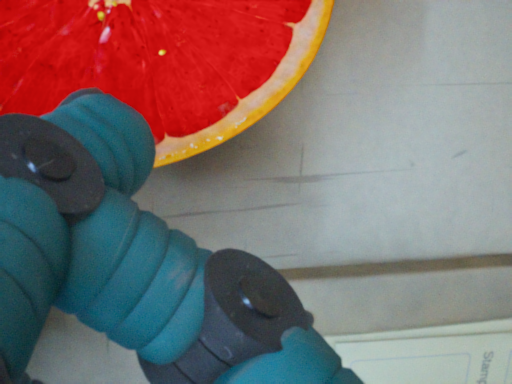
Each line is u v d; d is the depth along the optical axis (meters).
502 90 0.296
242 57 0.227
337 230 0.306
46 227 0.096
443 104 0.295
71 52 0.219
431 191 0.306
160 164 0.239
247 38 0.224
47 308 0.093
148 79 0.226
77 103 0.121
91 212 0.104
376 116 0.293
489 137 0.302
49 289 0.093
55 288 0.097
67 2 0.212
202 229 0.298
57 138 0.108
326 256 0.309
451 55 0.289
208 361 0.109
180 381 0.111
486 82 0.294
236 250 0.117
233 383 0.107
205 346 0.108
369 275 0.302
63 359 0.308
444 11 0.283
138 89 0.227
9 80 0.220
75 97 0.125
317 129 0.291
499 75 0.294
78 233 0.103
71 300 0.105
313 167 0.296
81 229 0.103
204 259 0.112
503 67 0.293
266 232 0.302
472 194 0.309
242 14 0.221
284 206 0.299
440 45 0.287
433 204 0.308
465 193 0.308
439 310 0.310
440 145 0.300
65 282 0.103
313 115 0.289
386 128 0.295
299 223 0.303
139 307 0.105
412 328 0.310
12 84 0.221
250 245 0.303
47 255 0.095
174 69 0.225
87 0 0.213
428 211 0.308
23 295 0.087
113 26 0.217
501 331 0.315
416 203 0.307
